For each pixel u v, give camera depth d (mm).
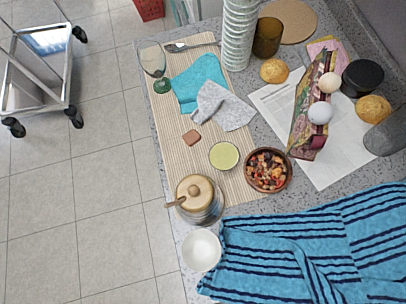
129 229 1374
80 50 1872
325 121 443
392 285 461
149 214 1392
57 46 1652
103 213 1419
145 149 1534
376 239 505
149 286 1264
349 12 656
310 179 564
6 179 1552
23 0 2123
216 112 632
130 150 1542
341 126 601
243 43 589
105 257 1334
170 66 708
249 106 635
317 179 562
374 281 468
